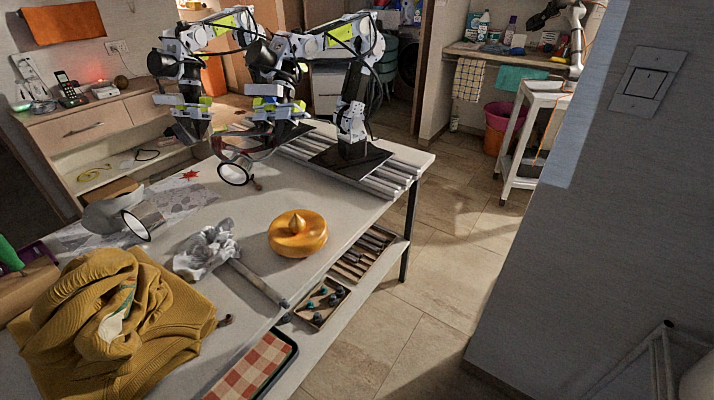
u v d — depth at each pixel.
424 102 2.684
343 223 0.893
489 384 1.237
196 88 0.853
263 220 0.905
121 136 2.058
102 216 0.788
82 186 1.756
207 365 0.571
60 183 1.668
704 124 0.510
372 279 1.275
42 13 1.498
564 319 0.876
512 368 1.110
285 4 3.016
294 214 0.775
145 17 1.943
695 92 0.497
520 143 1.872
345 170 1.037
